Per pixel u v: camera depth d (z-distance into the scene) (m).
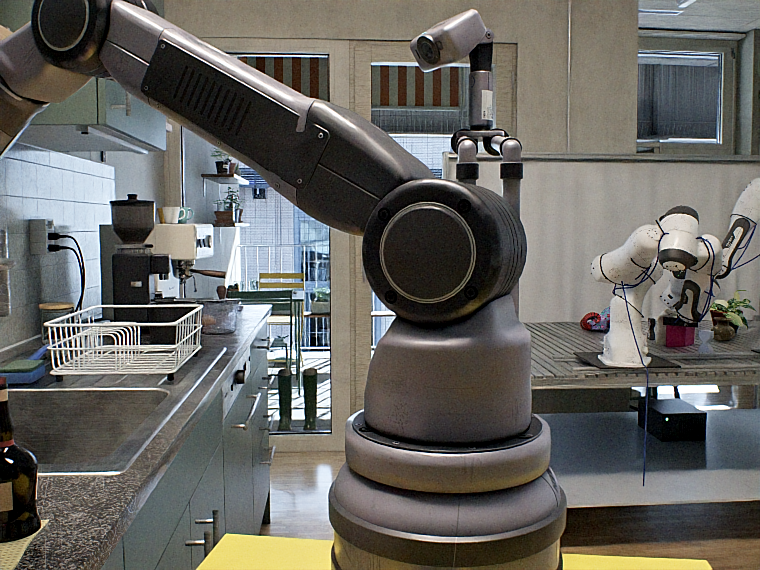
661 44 6.585
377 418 0.463
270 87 0.499
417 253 0.443
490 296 0.443
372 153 0.466
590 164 3.699
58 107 1.568
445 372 0.436
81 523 0.749
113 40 0.543
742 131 6.591
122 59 0.541
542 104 3.762
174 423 1.136
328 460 3.680
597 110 3.787
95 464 0.930
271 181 0.496
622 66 3.779
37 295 2.012
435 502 0.430
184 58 0.519
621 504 2.524
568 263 3.730
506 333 0.453
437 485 0.428
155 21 0.536
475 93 0.949
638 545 2.676
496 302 0.458
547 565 0.453
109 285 2.304
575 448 3.150
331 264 3.749
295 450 3.816
